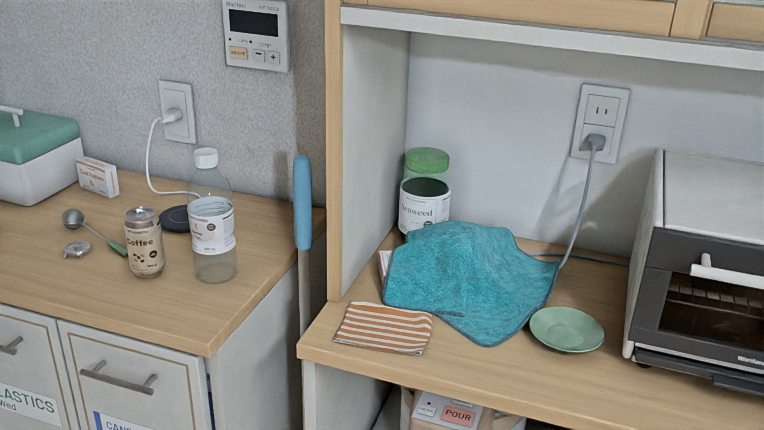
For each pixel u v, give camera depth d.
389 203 1.191
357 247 1.069
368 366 0.923
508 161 1.169
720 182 0.926
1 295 1.076
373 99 1.015
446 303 1.013
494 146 1.165
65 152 1.355
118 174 1.439
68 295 1.065
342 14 0.841
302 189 1.018
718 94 1.019
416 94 1.171
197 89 1.330
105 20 1.331
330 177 0.945
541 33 0.775
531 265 1.133
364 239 1.095
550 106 1.106
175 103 1.350
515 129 1.141
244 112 1.318
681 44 0.734
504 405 0.877
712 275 0.772
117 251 1.169
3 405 1.204
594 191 1.143
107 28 1.338
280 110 1.291
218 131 1.356
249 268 1.145
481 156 1.181
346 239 1.014
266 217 1.298
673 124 1.057
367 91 0.985
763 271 0.793
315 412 1.023
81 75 1.406
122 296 1.067
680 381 0.905
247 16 1.210
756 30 0.728
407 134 1.208
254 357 1.123
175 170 1.433
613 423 0.837
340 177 0.944
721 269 0.773
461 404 1.040
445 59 1.129
